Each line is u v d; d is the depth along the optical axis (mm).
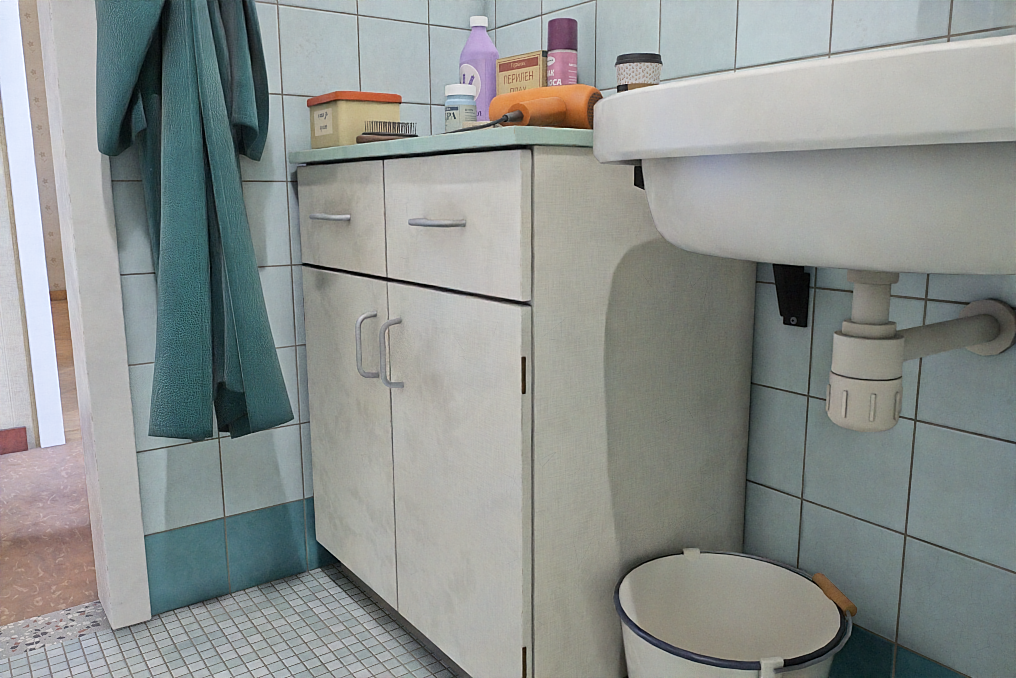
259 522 1498
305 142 1447
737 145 629
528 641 994
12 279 2253
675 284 1055
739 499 1202
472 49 1484
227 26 1270
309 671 1241
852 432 1058
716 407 1140
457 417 1055
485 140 914
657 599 1091
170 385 1195
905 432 999
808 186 613
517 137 871
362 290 1250
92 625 1378
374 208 1186
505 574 1002
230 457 1448
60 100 1207
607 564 1054
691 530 1146
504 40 1580
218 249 1245
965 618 963
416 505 1179
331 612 1416
